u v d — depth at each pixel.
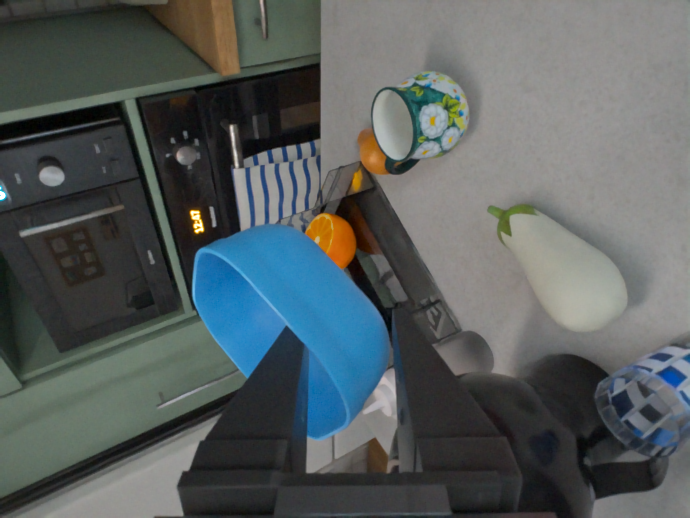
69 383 1.164
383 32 0.661
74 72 0.938
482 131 0.566
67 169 0.889
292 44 0.974
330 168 0.938
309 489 0.116
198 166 1.011
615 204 0.453
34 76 0.920
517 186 0.549
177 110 0.923
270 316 0.279
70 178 0.901
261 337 0.277
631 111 0.412
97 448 1.341
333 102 0.843
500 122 0.539
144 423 1.383
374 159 0.672
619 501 0.576
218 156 1.022
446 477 0.119
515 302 0.616
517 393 0.467
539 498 0.409
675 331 0.444
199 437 1.511
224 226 1.133
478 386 0.477
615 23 0.399
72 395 1.189
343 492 0.115
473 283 0.677
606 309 0.431
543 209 0.528
